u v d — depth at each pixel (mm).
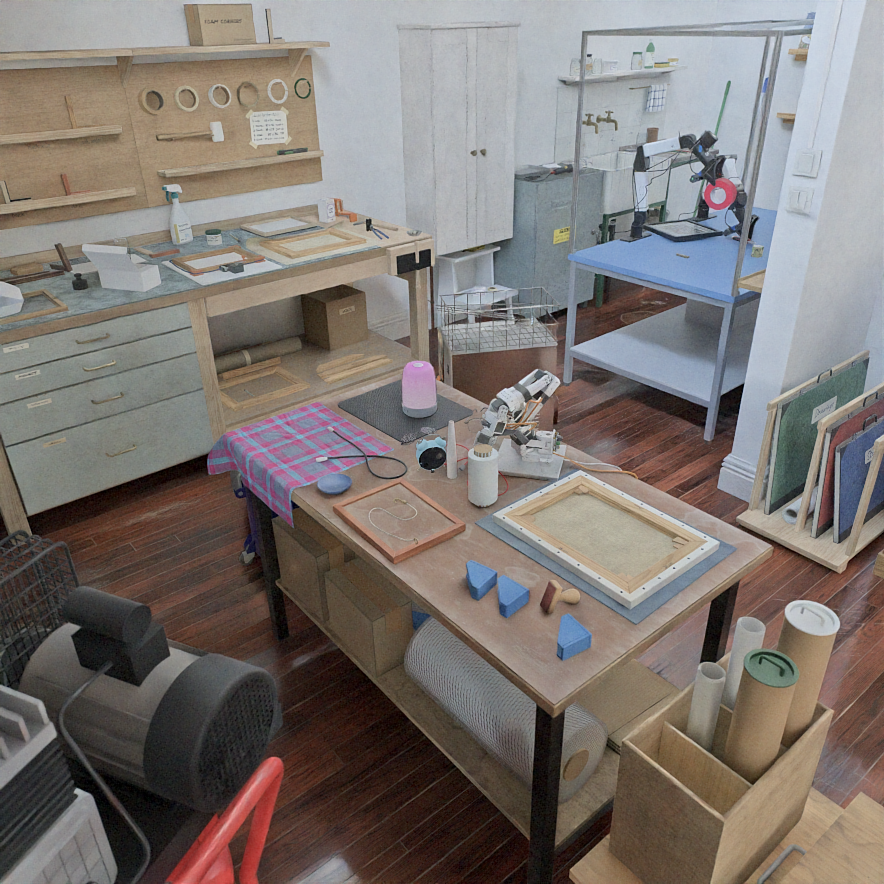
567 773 1689
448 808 2016
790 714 1356
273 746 2196
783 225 2762
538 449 2017
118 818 1057
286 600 2737
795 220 2723
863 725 2228
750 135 4579
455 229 4543
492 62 4283
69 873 888
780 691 1227
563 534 1757
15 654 1117
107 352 2975
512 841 1934
